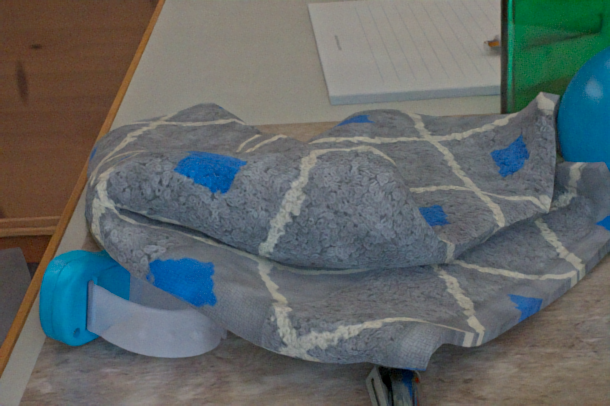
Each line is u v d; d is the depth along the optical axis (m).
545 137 0.529
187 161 0.445
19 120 2.442
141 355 0.450
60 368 0.444
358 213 0.442
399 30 0.818
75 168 2.471
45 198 2.490
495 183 0.527
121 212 0.444
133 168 0.439
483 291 0.450
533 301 0.455
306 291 0.441
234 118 0.600
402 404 0.389
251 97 0.722
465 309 0.435
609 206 0.515
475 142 0.559
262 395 0.421
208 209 0.441
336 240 0.444
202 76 0.765
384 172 0.448
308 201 0.442
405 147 0.551
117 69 2.411
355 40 0.801
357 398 0.416
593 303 0.469
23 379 0.440
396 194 0.442
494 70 0.727
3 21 2.384
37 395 0.428
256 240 0.445
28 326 0.477
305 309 0.421
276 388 0.424
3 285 1.519
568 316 0.461
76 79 2.417
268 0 0.935
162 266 0.426
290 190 0.443
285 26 0.864
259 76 0.759
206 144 0.577
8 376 0.443
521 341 0.446
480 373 0.427
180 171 0.440
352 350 0.403
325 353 0.408
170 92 0.738
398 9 0.868
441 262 0.454
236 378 0.432
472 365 0.432
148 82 0.759
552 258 0.494
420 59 0.755
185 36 0.852
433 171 0.525
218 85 0.746
